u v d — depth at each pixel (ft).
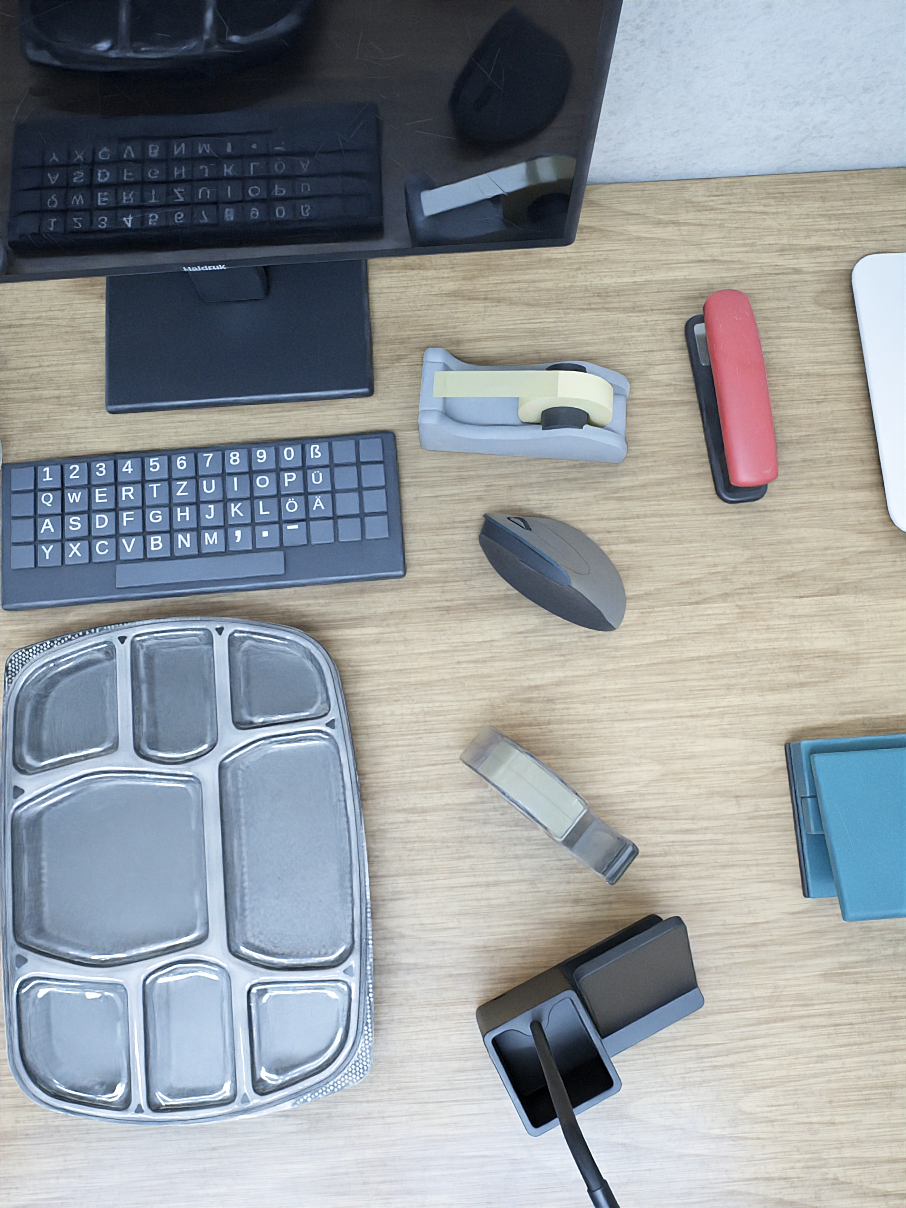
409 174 1.892
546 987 2.054
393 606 2.381
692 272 2.546
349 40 1.549
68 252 2.066
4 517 2.384
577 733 2.322
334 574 2.356
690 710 2.332
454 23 1.529
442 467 2.447
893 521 2.371
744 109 2.376
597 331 2.515
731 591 2.386
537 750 2.315
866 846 2.083
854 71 2.268
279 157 1.816
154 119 1.693
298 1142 2.154
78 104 1.643
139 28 1.494
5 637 2.368
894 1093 2.169
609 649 2.360
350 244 2.113
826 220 2.574
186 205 1.938
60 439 2.463
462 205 2.002
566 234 2.136
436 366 2.306
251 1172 2.142
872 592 2.385
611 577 2.333
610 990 1.990
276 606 2.381
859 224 2.572
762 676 2.347
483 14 1.515
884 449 2.392
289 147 1.790
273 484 2.387
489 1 1.491
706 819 2.284
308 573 2.356
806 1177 2.137
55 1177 2.140
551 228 2.104
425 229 2.077
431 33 1.546
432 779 2.303
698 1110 2.164
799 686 2.342
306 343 2.468
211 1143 2.153
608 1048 2.154
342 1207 2.128
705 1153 2.147
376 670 2.351
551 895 2.252
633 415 2.472
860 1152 2.147
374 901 2.251
